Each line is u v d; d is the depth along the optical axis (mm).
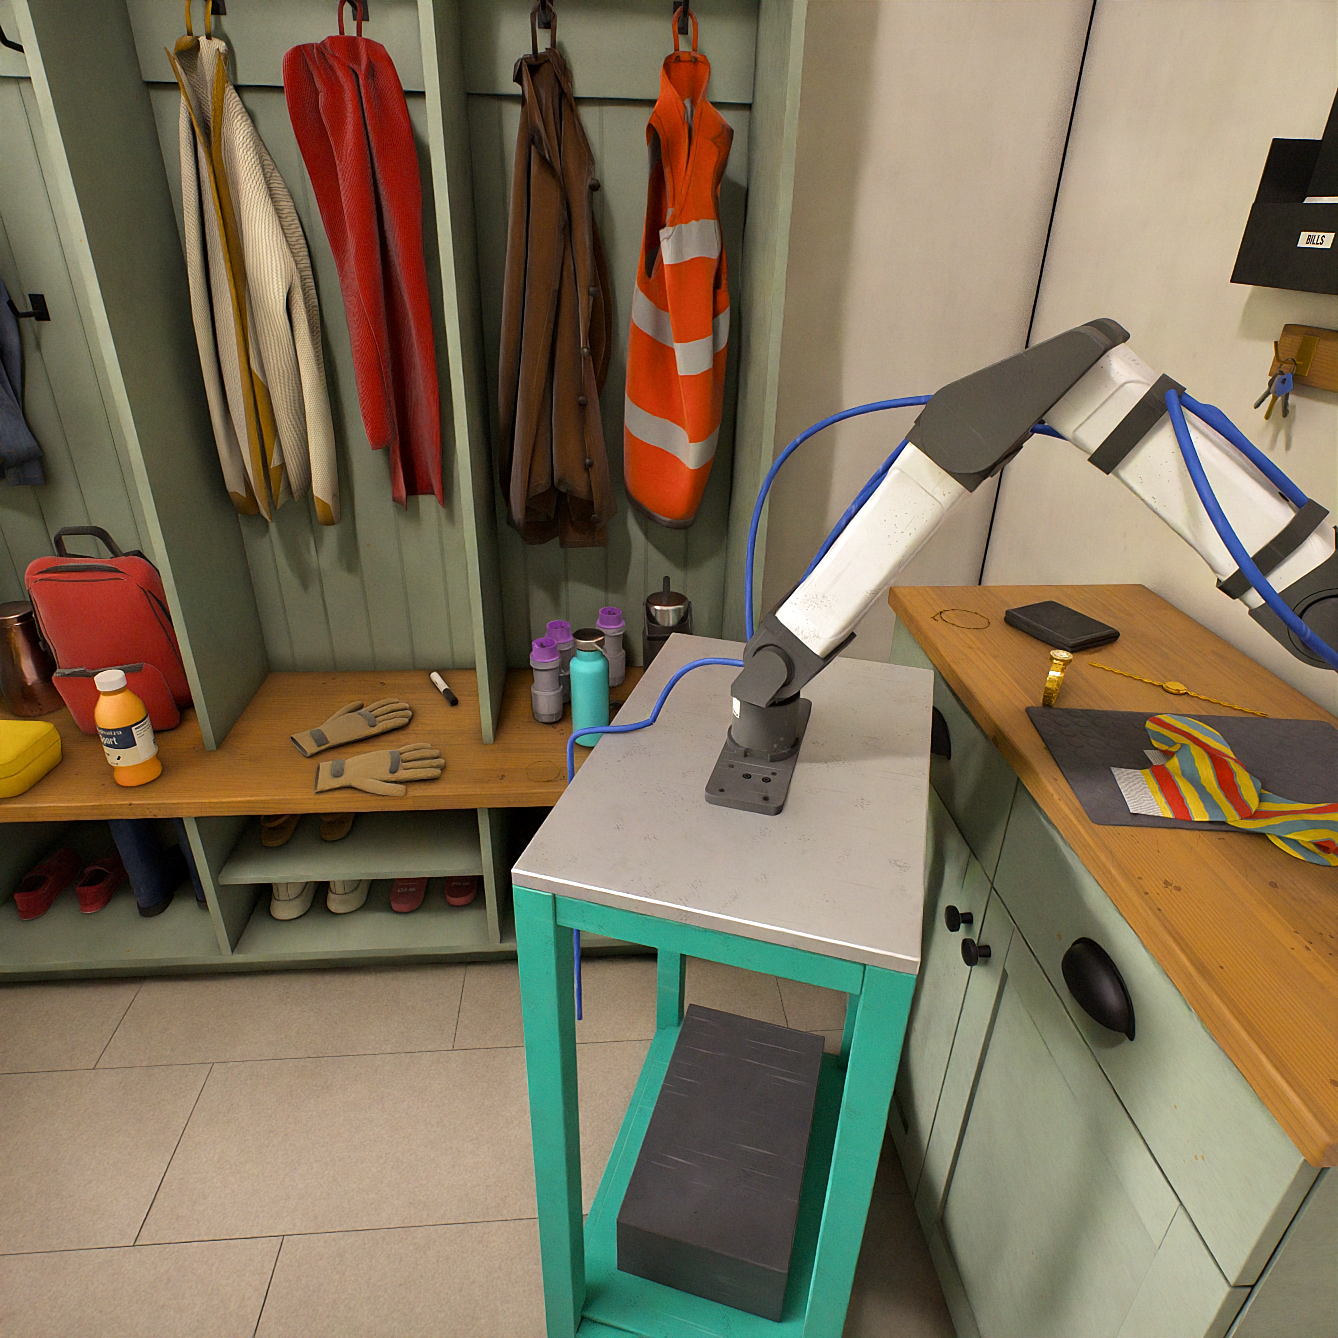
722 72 1410
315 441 1503
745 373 1544
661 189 1432
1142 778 848
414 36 1356
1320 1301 633
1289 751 902
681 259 1380
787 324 1630
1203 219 1193
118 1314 1185
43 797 1442
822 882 693
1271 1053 576
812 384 1684
